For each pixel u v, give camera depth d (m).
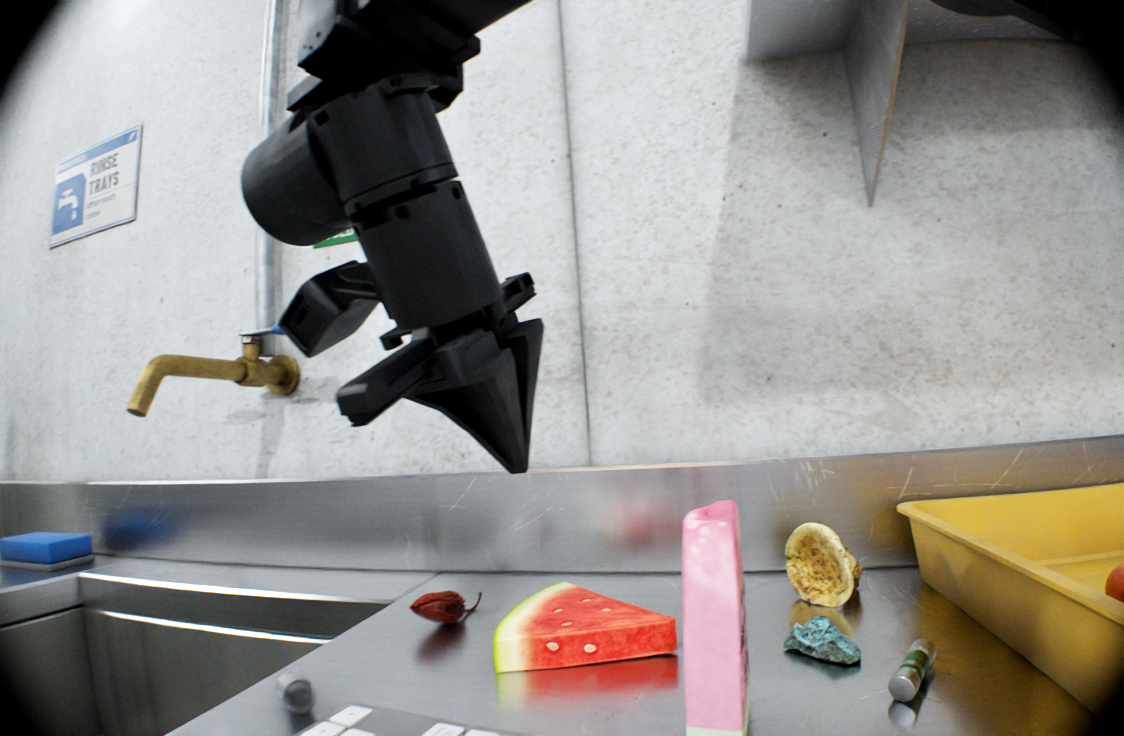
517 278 0.335
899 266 0.481
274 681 0.312
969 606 0.323
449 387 0.255
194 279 0.682
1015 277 0.455
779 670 0.294
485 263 0.264
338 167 0.235
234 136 0.677
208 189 0.683
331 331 0.298
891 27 0.367
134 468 0.698
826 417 0.492
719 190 0.524
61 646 0.541
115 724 0.558
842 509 0.466
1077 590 0.199
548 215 0.565
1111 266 0.431
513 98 0.581
